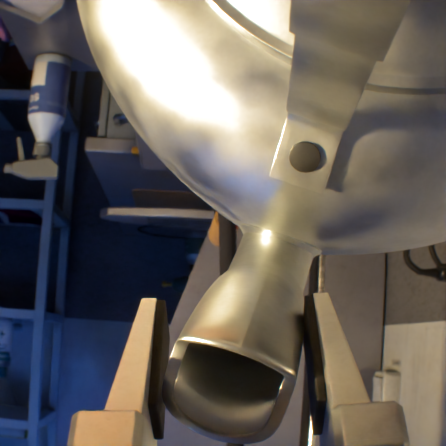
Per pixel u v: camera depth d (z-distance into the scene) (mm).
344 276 1327
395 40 159
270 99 179
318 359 144
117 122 1332
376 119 175
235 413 146
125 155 1365
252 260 198
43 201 2148
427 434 1032
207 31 180
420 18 156
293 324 150
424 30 157
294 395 1303
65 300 2515
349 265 1330
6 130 2579
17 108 2256
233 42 179
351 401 127
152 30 186
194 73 183
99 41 201
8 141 2574
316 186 181
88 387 2484
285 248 212
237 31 174
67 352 2496
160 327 154
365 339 1315
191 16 181
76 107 2547
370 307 1322
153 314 155
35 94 1100
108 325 2507
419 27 157
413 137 174
